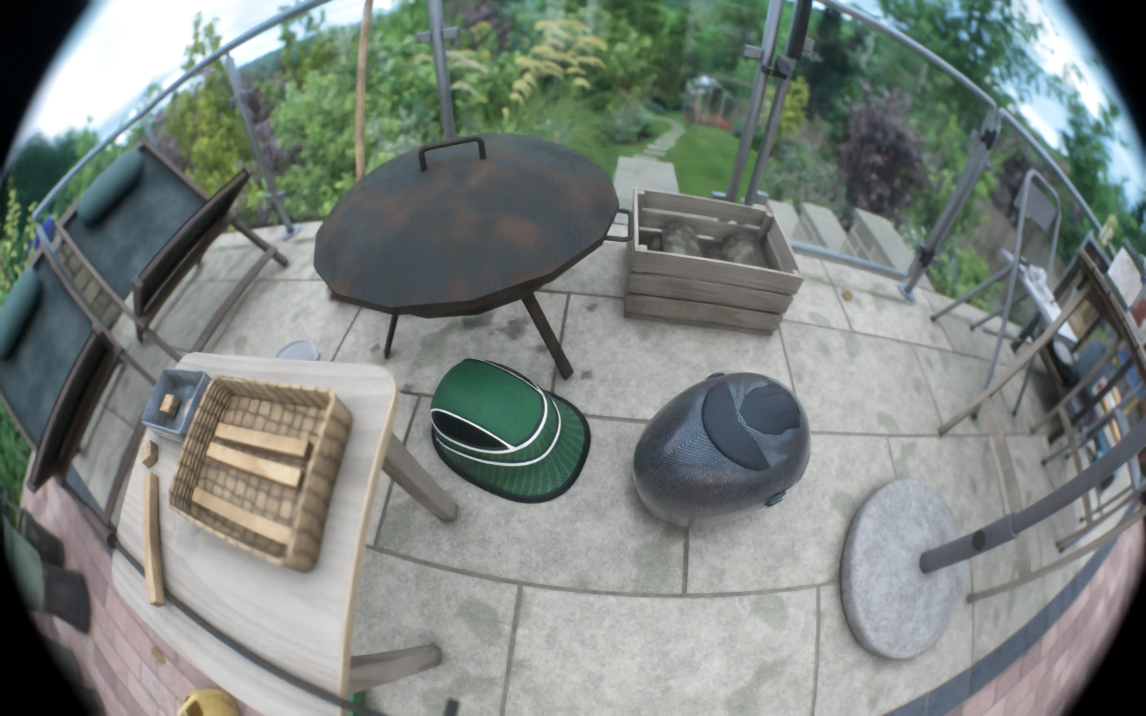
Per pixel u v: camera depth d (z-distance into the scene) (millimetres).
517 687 493
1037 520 242
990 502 627
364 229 535
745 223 1020
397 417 804
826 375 904
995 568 498
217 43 1154
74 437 367
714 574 623
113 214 554
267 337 932
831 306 1071
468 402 652
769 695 461
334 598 236
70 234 371
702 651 534
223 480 276
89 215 417
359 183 646
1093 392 569
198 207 873
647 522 691
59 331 367
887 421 816
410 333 949
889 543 565
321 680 187
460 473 732
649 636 557
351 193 624
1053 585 350
